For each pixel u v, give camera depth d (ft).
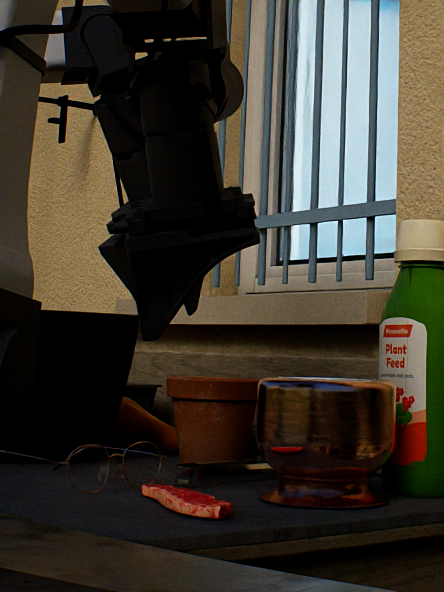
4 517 2.369
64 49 3.111
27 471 3.492
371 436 3.020
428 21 4.378
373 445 3.023
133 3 2.552
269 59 5.613
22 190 1.809
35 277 6.807
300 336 4.752
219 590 1.768
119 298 5.965
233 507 2.950
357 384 3.023
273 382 3.068
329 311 4.402
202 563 1.998
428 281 3.383
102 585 1.747
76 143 6.574
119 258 3.299
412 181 4.343
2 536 2.127
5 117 1.753
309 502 2.993
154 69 2.699
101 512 2.723
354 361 4.063
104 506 2.832
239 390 3.979
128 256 2.632
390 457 3.362
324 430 2.976
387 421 3.079
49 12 1.888
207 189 2.678
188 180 2.700
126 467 3.814
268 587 1.810
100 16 3.137
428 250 3.400
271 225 5.387
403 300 3.401
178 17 2.631
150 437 4.380
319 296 4.459
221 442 3.967
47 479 3.322
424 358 3.300
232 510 2.892
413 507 3.056
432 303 3.333
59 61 3.104
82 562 1.930
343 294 4.350
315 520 2.768
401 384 3.348
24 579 1.602
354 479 3.053
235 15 6.421
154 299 2.712
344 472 3.011
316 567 2.792
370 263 4.867
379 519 2.864
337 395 2.993
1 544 2.038
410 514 2.943
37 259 6.812
